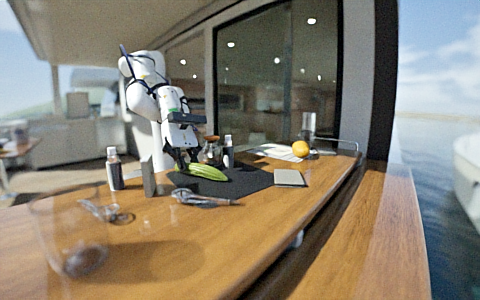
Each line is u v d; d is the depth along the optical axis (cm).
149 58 68.6
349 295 21.7
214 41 162.6
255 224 30.7
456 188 358.3
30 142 182.0
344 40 91.4
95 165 321.1
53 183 229.8
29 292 14.2
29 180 232.4
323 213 43.6
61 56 262.8
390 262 26.3
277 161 67.8
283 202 38.1
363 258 28.2
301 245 32.8
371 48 83.1
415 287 20.8
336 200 49.5
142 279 19.0
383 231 34.6
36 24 148.8
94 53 273.9
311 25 167.4
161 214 33.1
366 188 56.1
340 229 36.8
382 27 77.4
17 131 164.0
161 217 32.1
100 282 17.7
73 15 147.7
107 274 18.9
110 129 362.9
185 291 18.0
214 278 19.9
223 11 149.5
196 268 21.3
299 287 23.9
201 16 170.7
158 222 30.5
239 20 141.1
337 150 84.9
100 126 347.4
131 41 241.3
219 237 27.3
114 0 136.5
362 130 93.1
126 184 45.8
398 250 28.7
